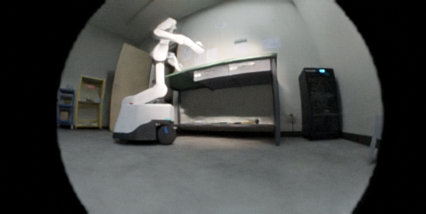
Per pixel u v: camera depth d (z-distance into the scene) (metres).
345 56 0.613
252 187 0.338
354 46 0.384
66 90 0.845
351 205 0.077
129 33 2.478
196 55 2.114
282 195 0.266
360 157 0.296
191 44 1.234
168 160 0.603
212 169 0.508
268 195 0.280
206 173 0.462
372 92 0.303
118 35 2.302
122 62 1.963
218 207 0.244
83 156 0.352
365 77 0.372
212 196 0.295
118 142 0.929
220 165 0.560
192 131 2.056
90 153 0.441
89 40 1.325
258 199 0.268
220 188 0.342
